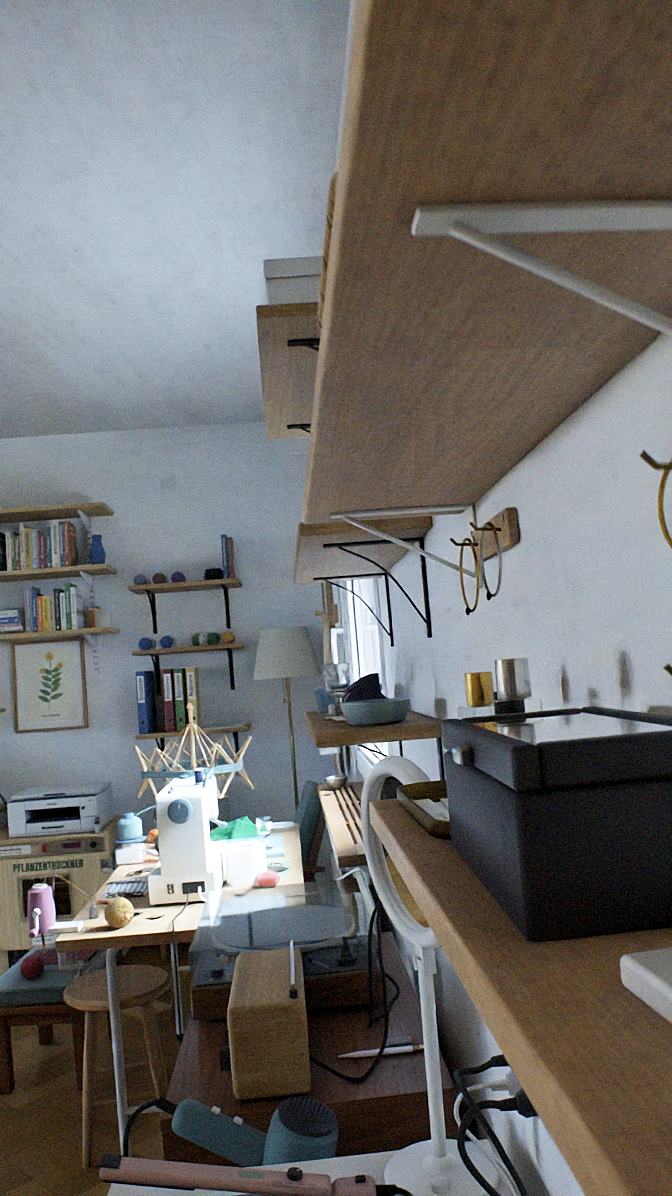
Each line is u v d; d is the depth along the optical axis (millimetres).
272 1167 950
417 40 236
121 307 3065
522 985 299
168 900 2180
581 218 338
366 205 324
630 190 326
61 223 2461
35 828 3841
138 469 4556
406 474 803
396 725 1235
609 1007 273
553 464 696
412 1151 936
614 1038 250
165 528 4535
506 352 497
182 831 2199
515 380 550
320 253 2788
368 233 346
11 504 4494
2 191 2267
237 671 4486
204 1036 1402
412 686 1576
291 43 1810
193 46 1793
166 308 3108
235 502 4573
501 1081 778
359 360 493
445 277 392
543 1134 861
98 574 4441
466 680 718
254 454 4605
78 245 2597
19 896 3757
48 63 1799
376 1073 1225
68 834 3839
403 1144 1150
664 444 495
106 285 2882
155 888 2181
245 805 4421
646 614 538
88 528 4493
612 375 554
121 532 4518
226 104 1998
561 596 701
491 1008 299
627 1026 257
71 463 4536
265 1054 1165
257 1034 1167
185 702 4249
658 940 331
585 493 629
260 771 4443
